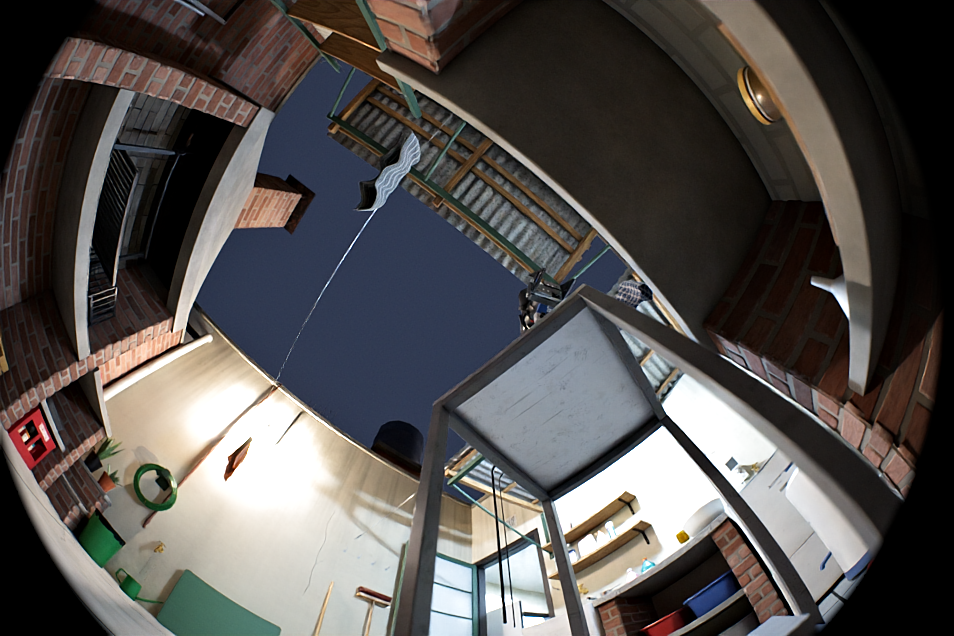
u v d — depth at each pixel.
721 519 0.798
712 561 0.881
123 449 1.008
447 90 0.418
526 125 0.433
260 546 1.459
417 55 0.368
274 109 1.664
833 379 0.174
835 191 0.076
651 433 0.619
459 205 1.690
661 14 0.276
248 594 1.017
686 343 0.249
